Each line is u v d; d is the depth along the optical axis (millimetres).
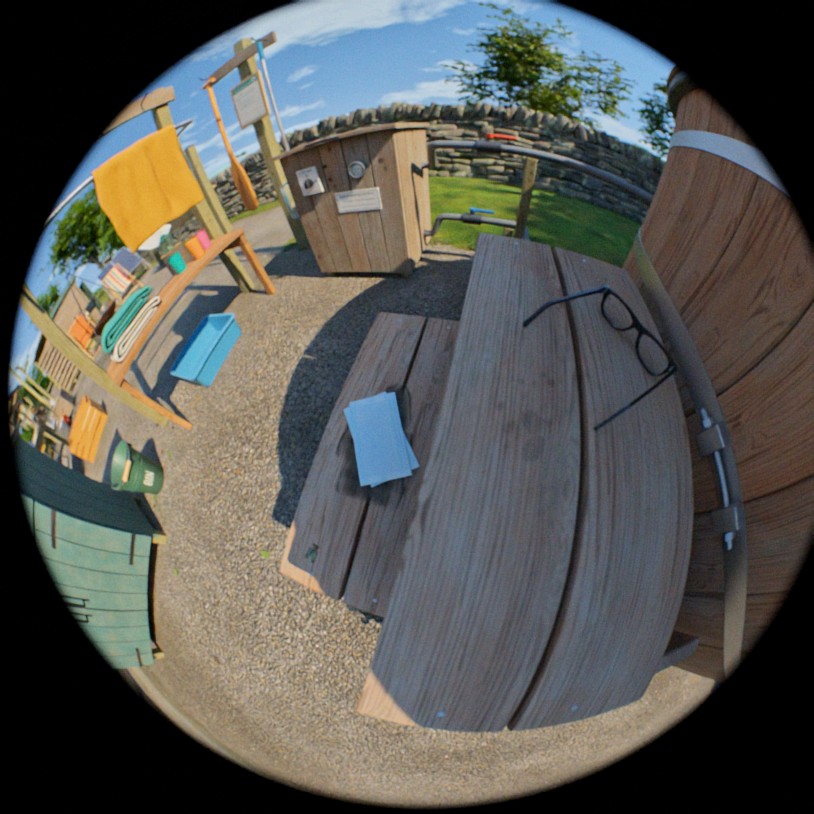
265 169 2228
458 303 989
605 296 242
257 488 656
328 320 995
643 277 307
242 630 396
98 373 368
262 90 323
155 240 2060
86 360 293
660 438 177
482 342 245
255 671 307
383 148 539
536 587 135
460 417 207
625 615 102
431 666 107
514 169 2006
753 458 83
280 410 793
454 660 109
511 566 146
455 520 167
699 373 178
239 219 2614
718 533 101
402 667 107
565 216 1566
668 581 105
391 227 846
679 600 88
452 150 1934
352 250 982
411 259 1003
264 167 2184
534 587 135
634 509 151
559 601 125
